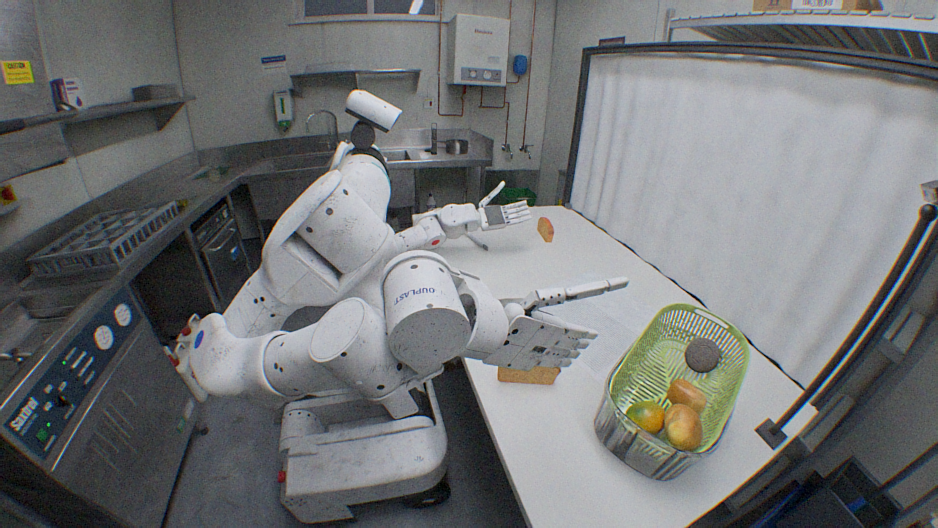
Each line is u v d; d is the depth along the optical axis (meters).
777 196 0.634
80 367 0.552
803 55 0.458
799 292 0.598
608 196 1.320
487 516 1.034
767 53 0.537
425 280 0.296
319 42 2.032
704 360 0.547
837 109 0.445
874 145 0.387
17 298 0.601
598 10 1.839
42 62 0.403
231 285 1.726
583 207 1.523
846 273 0.480
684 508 0.396
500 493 1.117
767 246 0.682
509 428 0.550
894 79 0.314
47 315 0.687
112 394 0.656
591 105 1.319
